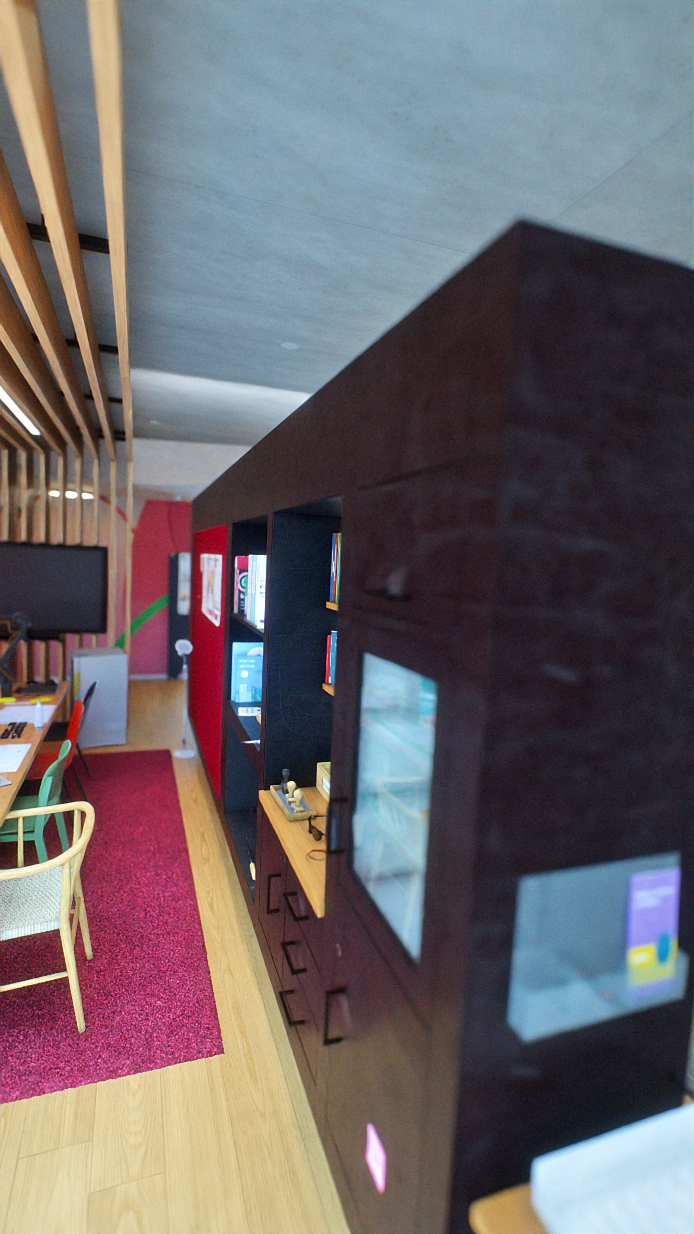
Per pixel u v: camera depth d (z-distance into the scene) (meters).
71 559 5.811
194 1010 2.365
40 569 5.729
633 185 1.746
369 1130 1.247
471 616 0.895
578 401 0.857
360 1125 1.298
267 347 3.270
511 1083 0.955
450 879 0.944
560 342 0.837
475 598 0.886
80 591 5.869
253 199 1.909
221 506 3.535
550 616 0.881
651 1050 1.057
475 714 0.881
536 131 1.549
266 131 1.598
